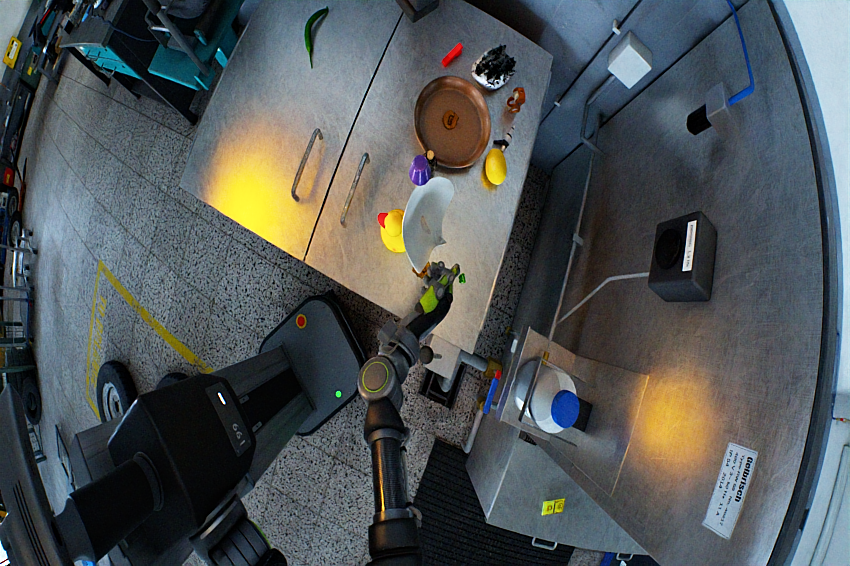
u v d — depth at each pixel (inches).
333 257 27.80
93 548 4.05
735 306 13.20
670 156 23.44
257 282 55.84
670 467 15.22
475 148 29.14
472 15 30.01
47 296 46.52
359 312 57.40
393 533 12.59
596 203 37.01
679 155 22.04
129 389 48.79
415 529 13.41
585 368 29.46
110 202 52.28
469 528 57.26
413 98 29.02
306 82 28.16
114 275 51.98
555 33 32.35
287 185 27.65
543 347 31.79
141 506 8.44
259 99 27.67
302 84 28.12
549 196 55.34
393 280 28.20
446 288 21.60
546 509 38.89
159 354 52.92
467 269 28.81
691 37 20.01
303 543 54.38
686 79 21.58
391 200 28.45
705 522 10.46
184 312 54.01
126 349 51.79
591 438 24.79
